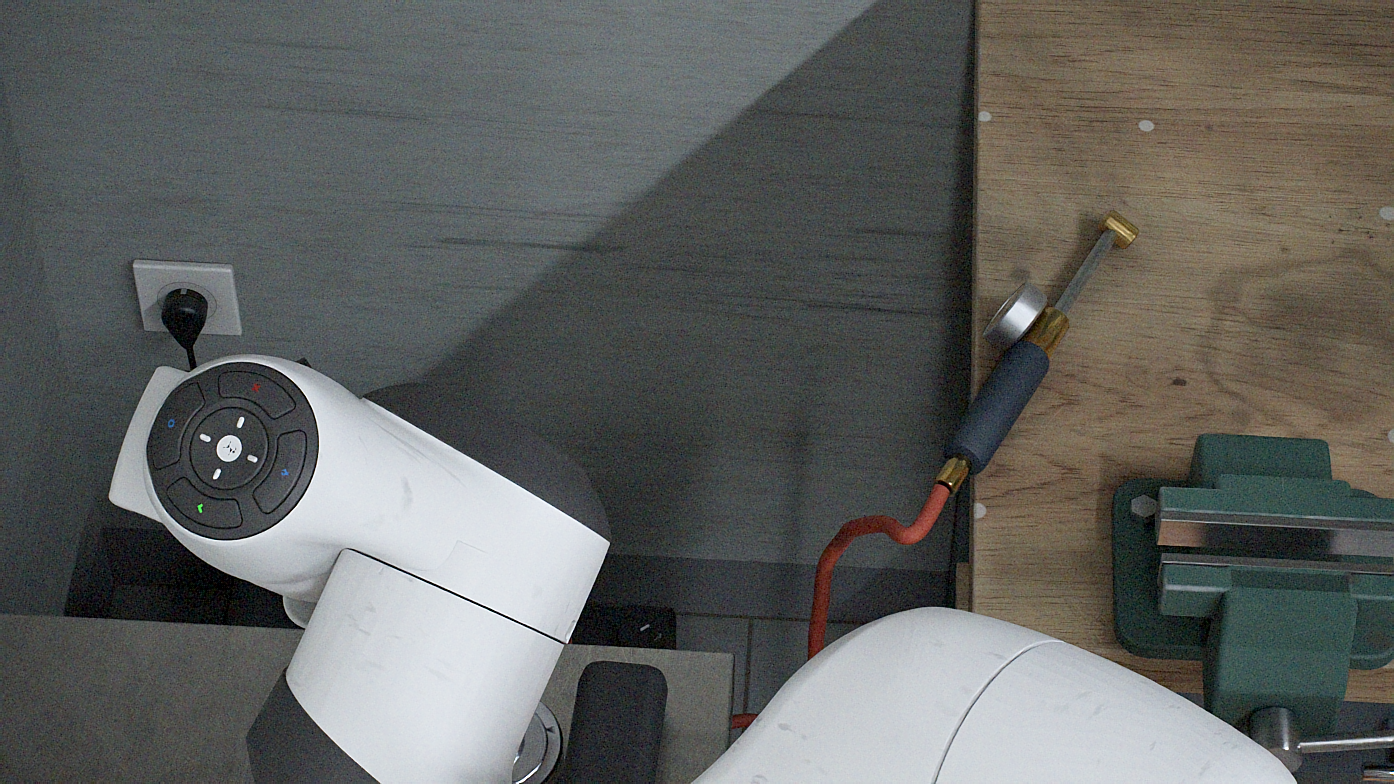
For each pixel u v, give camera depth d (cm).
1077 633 195.7
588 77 251.9
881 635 114.1
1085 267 212.3
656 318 273.1
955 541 285.1
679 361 277.2
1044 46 228.2
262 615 257.2
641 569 300.1
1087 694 109.9
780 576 299.7
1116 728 108.6
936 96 251.4
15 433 265.5
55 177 264.0
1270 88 225.8
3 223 258.1
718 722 188.8
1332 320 212.1
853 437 283.7
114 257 271.0
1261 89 225.8
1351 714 204.3
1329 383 208.6
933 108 252.4
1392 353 210.3
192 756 186.7
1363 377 209.0
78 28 250.9
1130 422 206.3
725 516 293.2
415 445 125.1
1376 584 182.7
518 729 127.2
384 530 123.6
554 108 254.7
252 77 254.0
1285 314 212.4
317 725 124.3
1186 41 228.7
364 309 274.3
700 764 186.9
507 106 254.8
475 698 124.8
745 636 303.2
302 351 278.9
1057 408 207.0
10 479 264.6
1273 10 230.9
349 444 123.2
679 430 284.3
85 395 285.2
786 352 275.5
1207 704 186.5
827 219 262.7
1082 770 107.7
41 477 275.3
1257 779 107.6
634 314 272.9
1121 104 224.6
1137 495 200.7
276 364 123.7
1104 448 204.9
